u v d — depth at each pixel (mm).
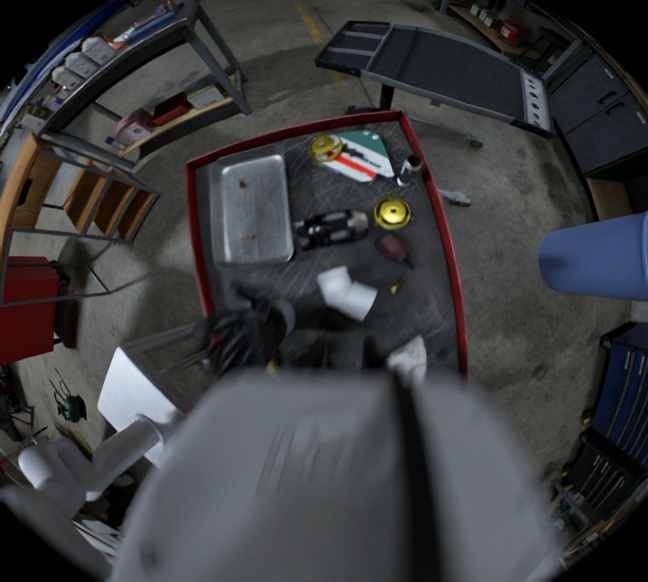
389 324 394
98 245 1470
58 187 1545
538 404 1162
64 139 669
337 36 434
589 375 1077
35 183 486
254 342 260
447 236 345
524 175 1044
